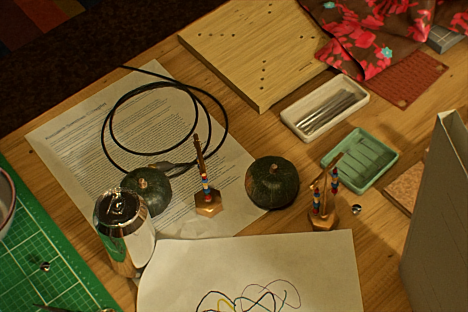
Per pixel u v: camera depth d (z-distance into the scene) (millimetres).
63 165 1028
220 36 1131
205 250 931
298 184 949
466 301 677
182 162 1017
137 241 843
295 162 1004
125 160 1026
